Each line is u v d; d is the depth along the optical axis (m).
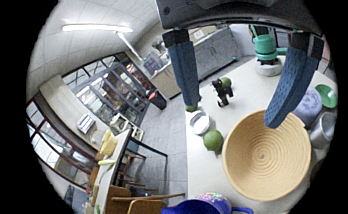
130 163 1.458
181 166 0.902
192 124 0.371
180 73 0.061
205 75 2.014
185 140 1.193
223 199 0.080
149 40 3.607
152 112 2.698
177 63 0.057
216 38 1.486
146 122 2.453
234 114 0.278
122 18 1.328
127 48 3.372
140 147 1.707
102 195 0.240
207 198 0.086
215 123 0.307
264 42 0.193
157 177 0.918
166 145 1.331
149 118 2.519
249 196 0.053
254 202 0.057
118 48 2.632
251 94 0.278
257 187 0.067
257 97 0.251
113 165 0.496
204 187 0.158
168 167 0.980
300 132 0.056
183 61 0.054
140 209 0.134
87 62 1.506
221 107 0.341
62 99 0.681
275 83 0.218
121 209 0.170
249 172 0.116
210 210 0.093
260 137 0.157
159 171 0.991
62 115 0.616
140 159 1.400
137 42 3.610
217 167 0.187
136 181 0.994
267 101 0.212
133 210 0.116
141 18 1.948
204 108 0.402
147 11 1.769
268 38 0.174
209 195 0.095
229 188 0.123
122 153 0.653
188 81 0.064
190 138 0.327
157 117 2.244
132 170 1.257
